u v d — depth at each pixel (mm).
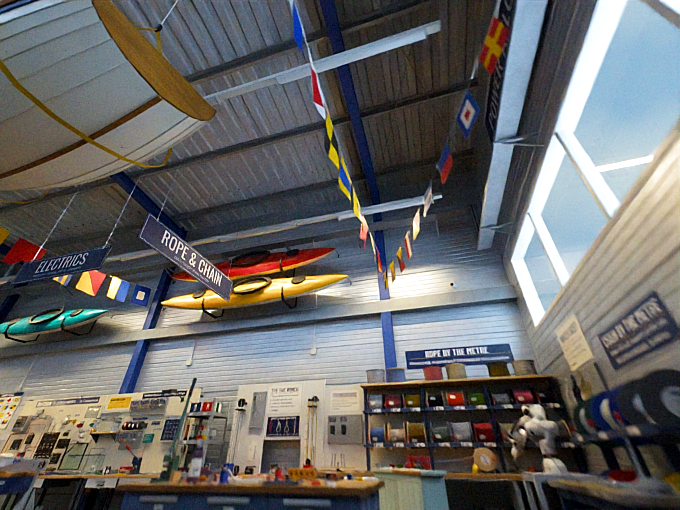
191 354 5957
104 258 3925
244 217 7604
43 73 2076
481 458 3293
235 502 1987
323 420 4485
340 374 4974
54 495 5292
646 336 2101
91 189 6861
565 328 3263
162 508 2120
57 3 1911
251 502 1987
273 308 6012
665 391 1652
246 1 4341
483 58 2146
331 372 5032
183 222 7859
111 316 7177
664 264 1880
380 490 2927
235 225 7607
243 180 6715
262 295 5474
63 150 2478
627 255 2160
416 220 3521
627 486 1794
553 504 3413
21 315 8104
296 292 5375
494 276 5102
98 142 2491
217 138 5965
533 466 3615
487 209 4183
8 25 1973
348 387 4649
